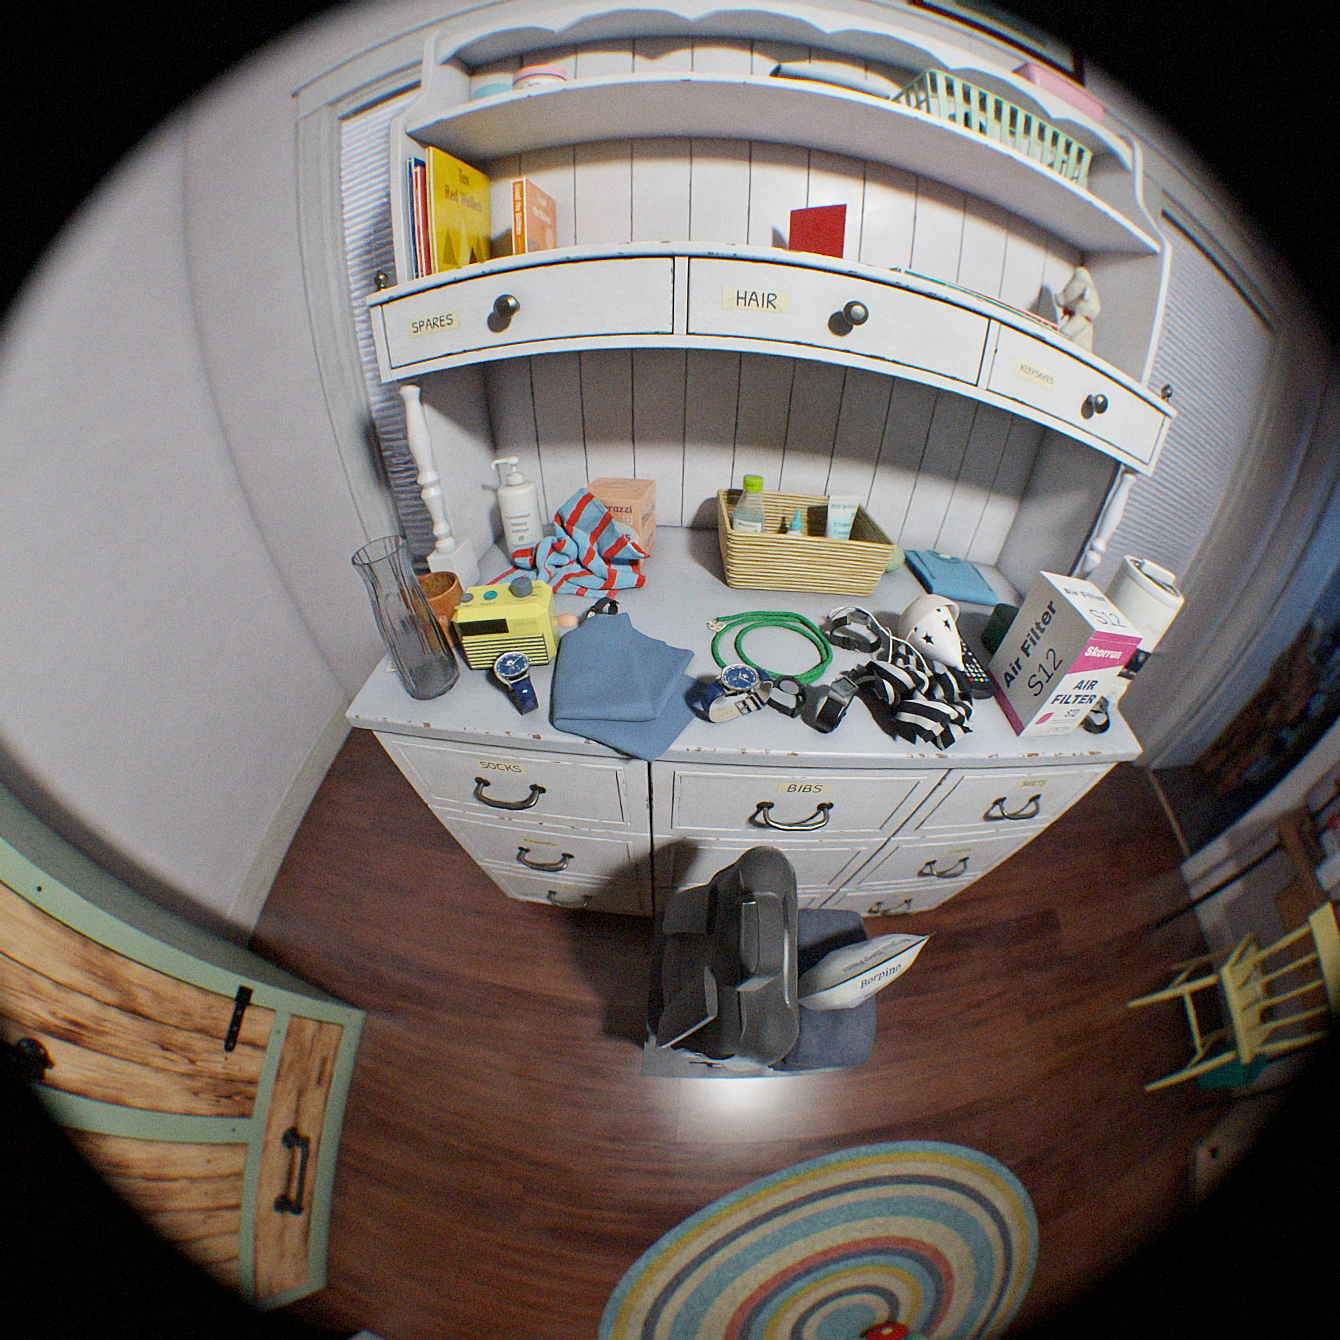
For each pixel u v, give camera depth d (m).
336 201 0.380
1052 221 0.256
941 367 0.368
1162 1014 0.567
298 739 1.285
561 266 0.332
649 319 0.378
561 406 0.700
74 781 0.376
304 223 0.386
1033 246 0.332
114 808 0.493
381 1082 0.688
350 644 1.352
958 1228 0.329
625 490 0.688
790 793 0.553
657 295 0.357
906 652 0.547
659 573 0.731
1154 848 1.067
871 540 0.693
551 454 0.770
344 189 0.368
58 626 0.337
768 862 0.415
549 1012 0.921
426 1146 0.579
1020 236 0.328
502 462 0.635
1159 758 1.307
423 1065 0.755
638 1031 0.896
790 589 0.692
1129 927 0.868
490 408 0.699
